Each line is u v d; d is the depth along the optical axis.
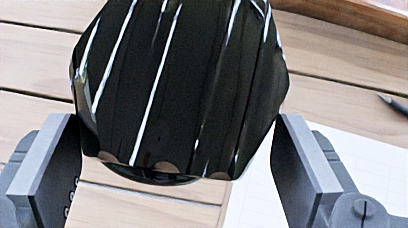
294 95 0.390
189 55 0.080
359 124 0.387
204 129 0.080
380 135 0.386
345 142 0.376
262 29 0.089
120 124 0.076
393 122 0.392
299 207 0.088
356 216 0.069
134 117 0.077
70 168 0.100
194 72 0.080
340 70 0.404
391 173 0.371
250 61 0.085
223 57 0.083
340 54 0.410
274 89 0.087
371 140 0.379
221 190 0.355
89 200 0.341
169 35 0.080
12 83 0.365
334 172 0.089
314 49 0.408
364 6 0.371
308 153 0.089
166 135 0.077
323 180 0.081
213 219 0.347
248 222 0.345
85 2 0.398
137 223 0.339
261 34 0.088
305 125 0.101
